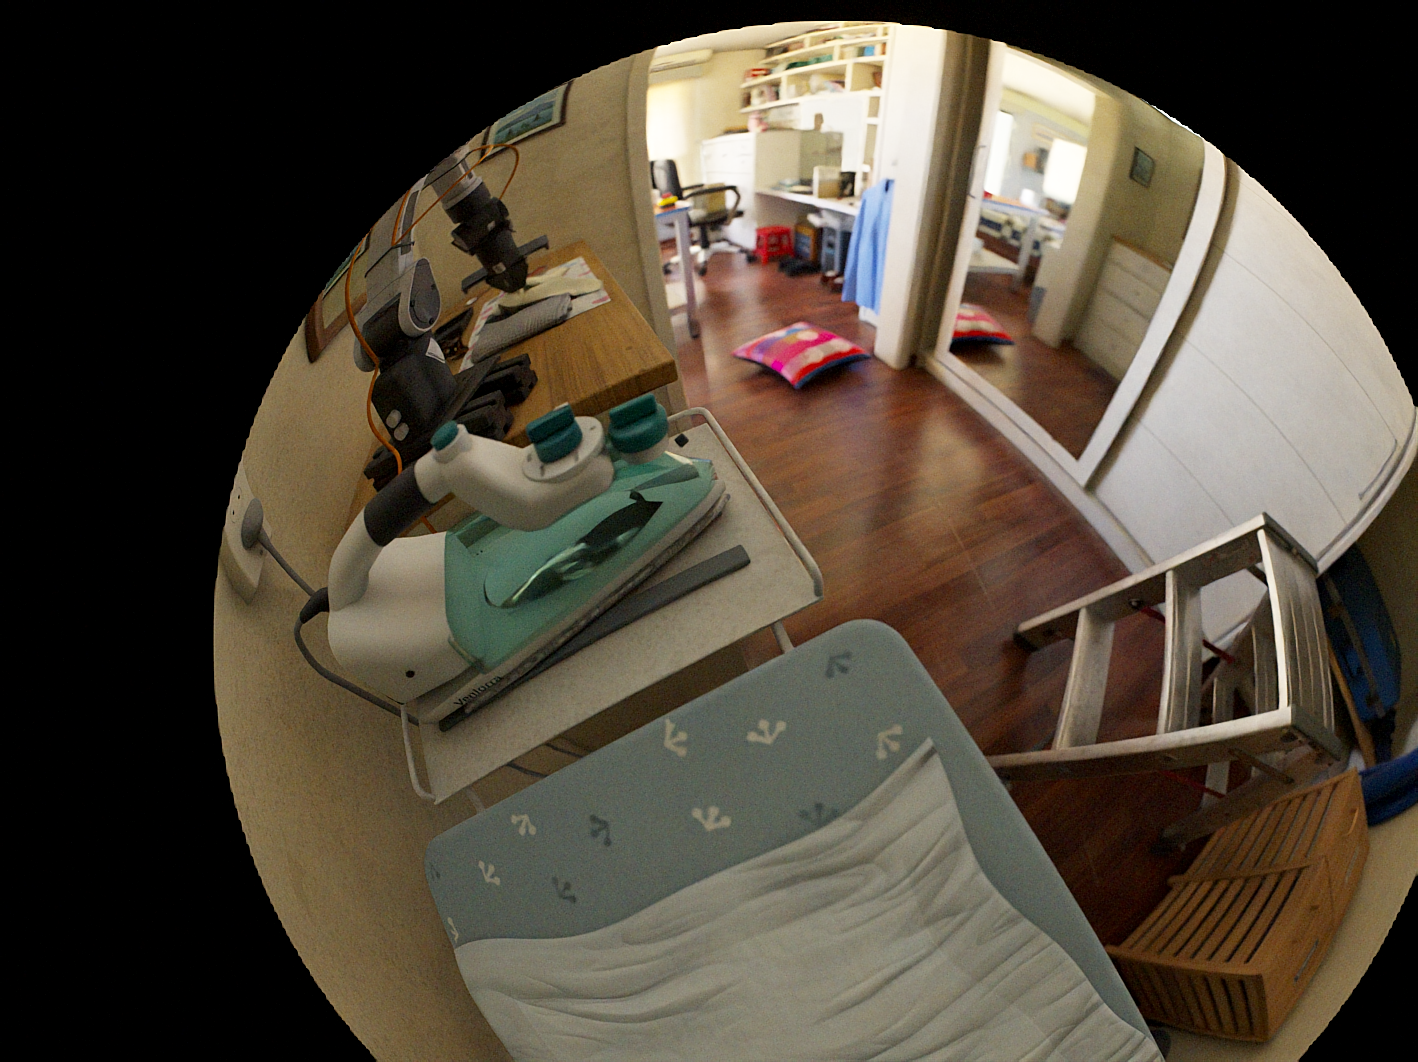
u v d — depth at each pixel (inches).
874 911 8.10
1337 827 16.90
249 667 3.20
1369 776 20.95
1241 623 40.53
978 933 7.82
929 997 7.25
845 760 9.49
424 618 7.47
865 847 8.60
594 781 8.92
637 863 8.26
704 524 12.22
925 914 8.06
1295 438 23.57
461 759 9.34
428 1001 5.65
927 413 65.76
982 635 49.77
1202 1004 19.60
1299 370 18.44
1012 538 55.87
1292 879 18.69
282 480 5.04
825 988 7.35
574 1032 6.10
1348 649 26.71
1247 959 16.40
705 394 65.97
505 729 9.85
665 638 11.20
